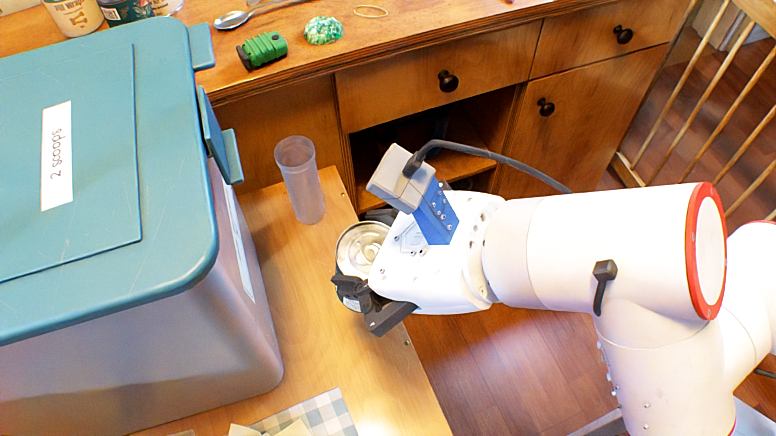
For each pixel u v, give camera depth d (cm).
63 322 30.4
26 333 29.9
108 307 30.9
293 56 70.3
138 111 39.7
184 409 58.6
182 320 38.2
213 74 68.5
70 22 71.2
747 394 124.6
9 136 38.0
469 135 123.9
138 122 39.0
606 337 31.3
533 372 129.2
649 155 168.4
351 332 68.8
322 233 77.1
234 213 56.3
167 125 38.8
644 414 31.7
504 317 137.5
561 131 114.8
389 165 34.7
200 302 59.6
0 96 40.6
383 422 62.3
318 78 77.1
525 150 115.2
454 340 134.1
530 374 128.9
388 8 76.3
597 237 28.8
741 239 36.9
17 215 33.9
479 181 133.7
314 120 84.1
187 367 47.0
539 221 32.2
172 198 35.1
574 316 137.5
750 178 163.5
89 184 35.4
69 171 36.0
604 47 95.6
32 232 33.1
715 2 191.0
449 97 90.1
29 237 32.9
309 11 76.0
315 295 71.7
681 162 167.0
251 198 80.5
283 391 64.3
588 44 93.0
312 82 77.3
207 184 36.1
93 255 32.5
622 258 27.5
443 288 36.9
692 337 28.3
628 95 113.7
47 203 34.4
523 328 135.8
